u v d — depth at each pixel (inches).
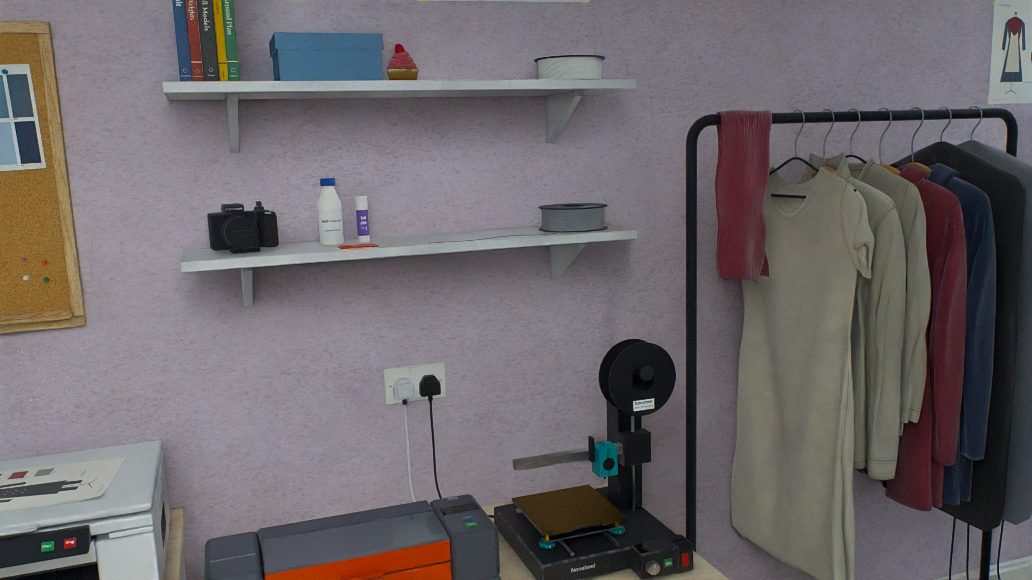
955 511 84.48
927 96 94.73
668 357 72.19
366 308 76.75
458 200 78.18
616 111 82.23
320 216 70.60
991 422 79.12
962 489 79.66
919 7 92.58
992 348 76.13
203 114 69.78
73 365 69.24
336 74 65.88
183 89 61.11
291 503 77.05
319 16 71.72
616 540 69.88
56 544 53.90
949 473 78.87
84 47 66.18
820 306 74.63
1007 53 97.63
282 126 72.01
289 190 72.97
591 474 87.23
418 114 75.77
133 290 69.94
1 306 66.44
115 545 56.05
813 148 90.60
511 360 82.33
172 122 69.08
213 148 70.42
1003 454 78.49
